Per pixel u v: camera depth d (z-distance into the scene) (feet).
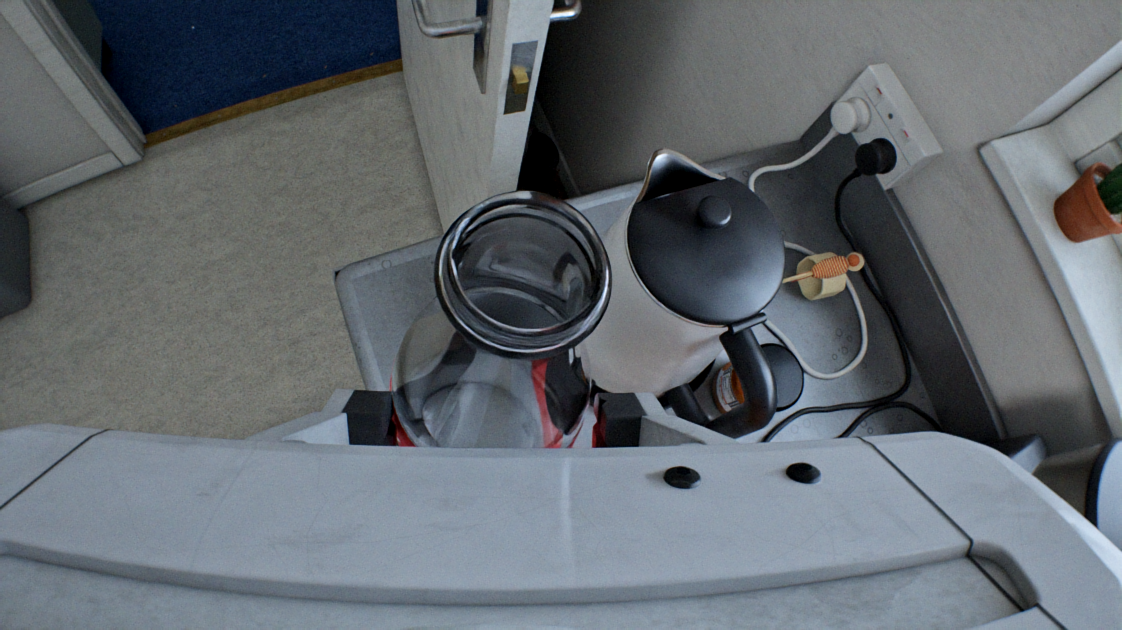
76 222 4.654
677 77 3.178
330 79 5.493
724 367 1.925
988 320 1.789
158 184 4.898
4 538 0.194
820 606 0.216
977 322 1.838
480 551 0.238
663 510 0.272
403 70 5.455
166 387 4.386
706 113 3.044
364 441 0.434
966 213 1.757
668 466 0.313
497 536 0.249
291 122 5.292
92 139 4.426
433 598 0.215
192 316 4.600
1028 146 1.543
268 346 4.636
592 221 2.101
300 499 0.262
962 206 1.764
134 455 0.280
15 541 0.195
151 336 4.486
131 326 4.479
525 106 2.001
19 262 4.255
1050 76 1.305
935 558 0.237
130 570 0.202
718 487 0.293
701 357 1.487
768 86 2.509
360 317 1.869
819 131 2.243
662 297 1.266
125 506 0.236
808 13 2.114
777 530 0.256
